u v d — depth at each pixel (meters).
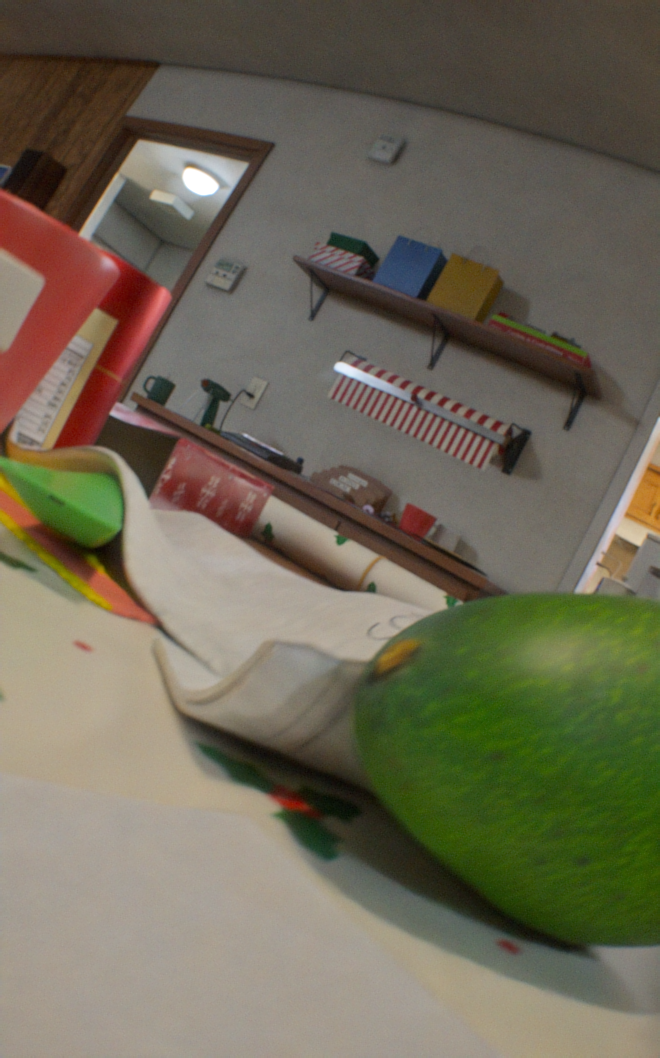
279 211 3.200
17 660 0.148
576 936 0.129
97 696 0.154
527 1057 0.093
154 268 7.969
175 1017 0.071
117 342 0.398
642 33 1.893
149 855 0.103
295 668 0.145
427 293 2.766
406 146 3.023
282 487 2.424
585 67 2.217
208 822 0.124
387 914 0.123
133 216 7.535
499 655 0.124
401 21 2.480
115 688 0.165
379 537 2.271
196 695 0.160
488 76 2.574
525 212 2.762
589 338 2.583
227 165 4.903
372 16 2.529
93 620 0.205
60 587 0.218
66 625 0.188
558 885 0.120
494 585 2.169
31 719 0.126
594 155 2.693
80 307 0.307
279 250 3.156
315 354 2.989
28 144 4.037
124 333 0.399
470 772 0.117
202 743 0.161
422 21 2.421
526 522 2.557
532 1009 0.109
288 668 0.144
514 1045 0.095
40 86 4.153
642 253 2.557
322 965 0.096
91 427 0.410
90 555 0.273
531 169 2.785
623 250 2.587
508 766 0.116
